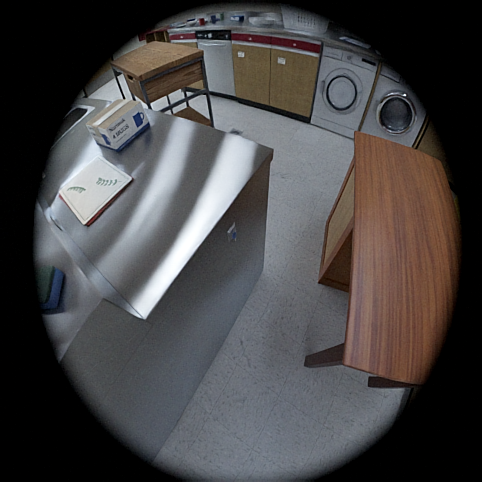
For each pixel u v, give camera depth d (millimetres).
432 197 783
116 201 602
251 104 2641
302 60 1858
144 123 795
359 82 1745
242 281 1037
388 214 744
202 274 585
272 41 1864
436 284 591
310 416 1012
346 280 1254
